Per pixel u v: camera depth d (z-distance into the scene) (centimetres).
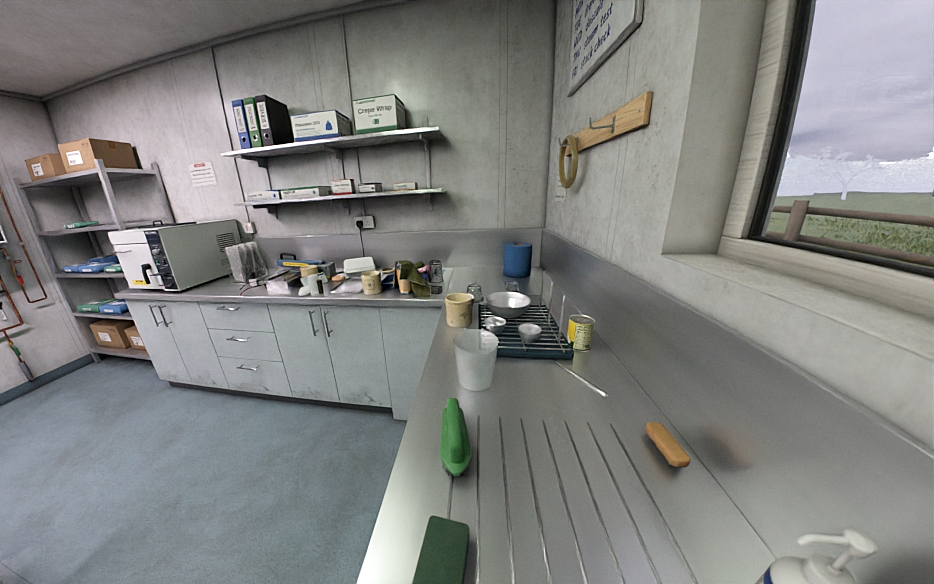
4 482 126.6
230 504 124.2
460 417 58.8
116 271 209.2
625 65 76.0
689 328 52.4
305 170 193.0
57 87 197.8
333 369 169.4
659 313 61.9
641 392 66.5
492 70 154.3
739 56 48.6
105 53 166.7
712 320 47.2
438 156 175.0
